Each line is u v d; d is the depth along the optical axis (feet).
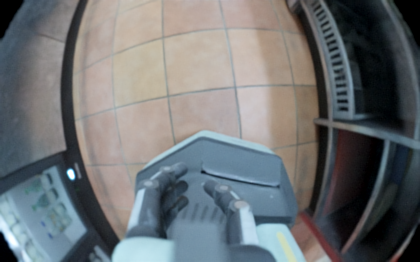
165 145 1.765
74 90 1.632
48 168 0.953
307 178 1.832
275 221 0.956
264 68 1.578
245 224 0.291
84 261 0.895
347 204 1.511
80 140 1.782
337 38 0.829
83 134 1.769
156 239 0.173
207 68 1.595
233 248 0.167
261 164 1.051
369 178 1.342
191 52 1.560
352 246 0.696
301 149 1.751
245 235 0.255
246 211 0.343
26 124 0.628
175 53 1.562
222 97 1.654
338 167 1.361
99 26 1.435
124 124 1.725
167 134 1.740
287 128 1.704
